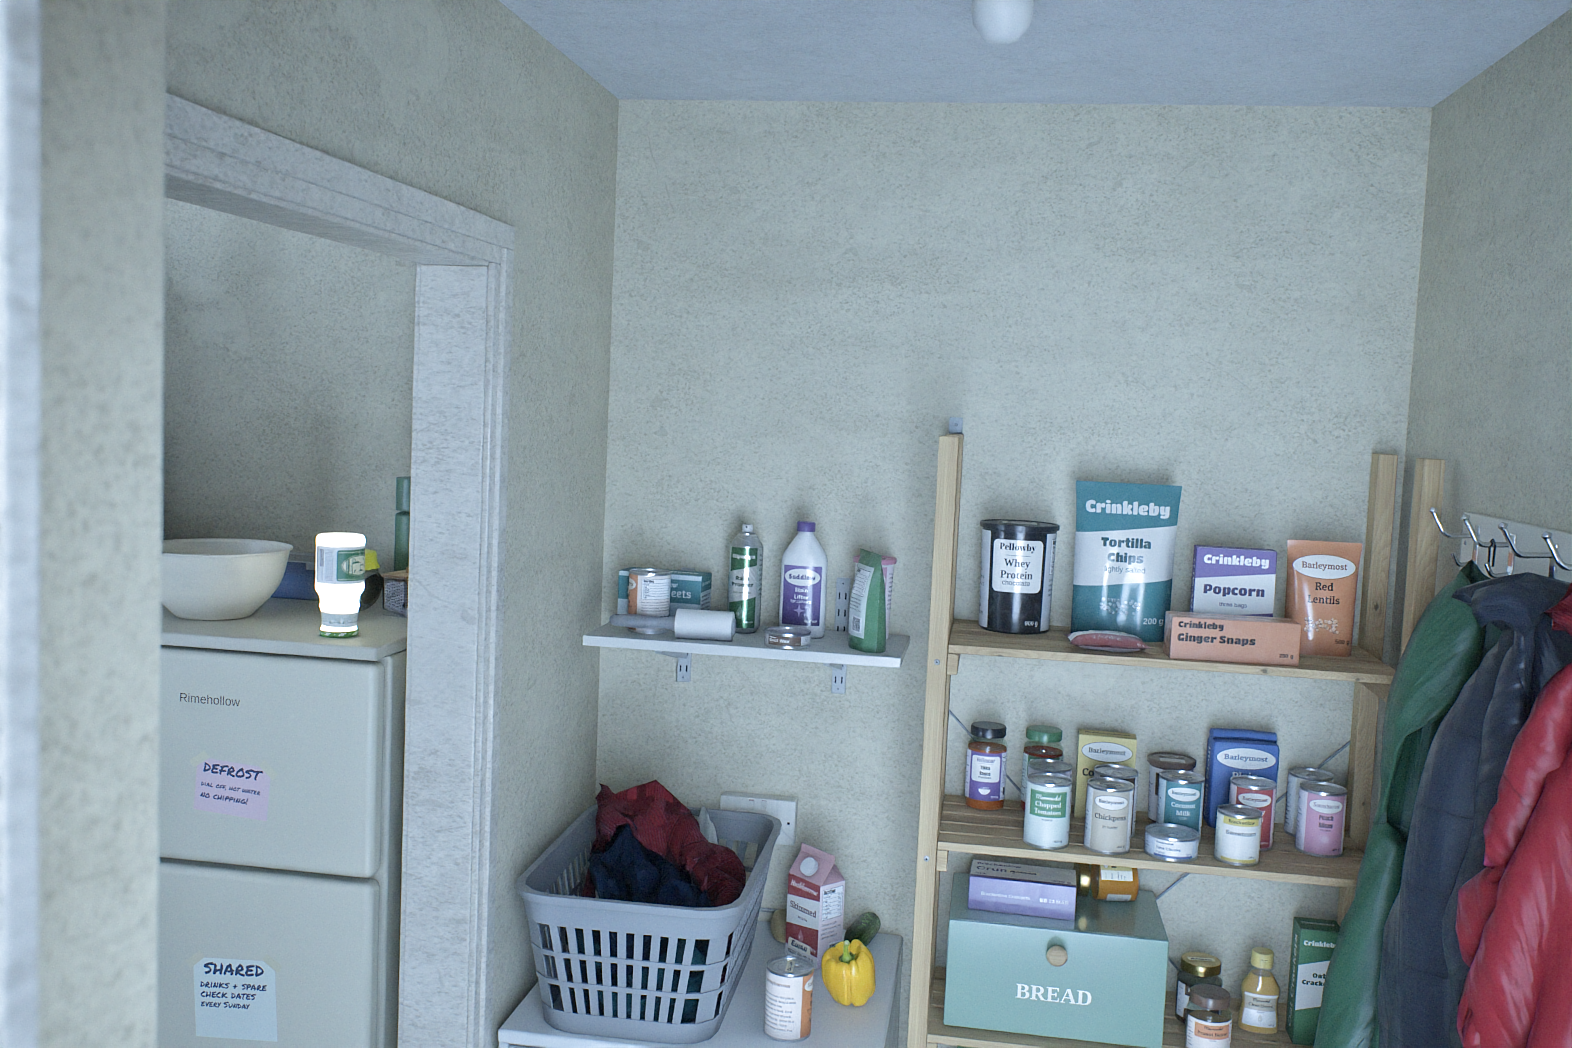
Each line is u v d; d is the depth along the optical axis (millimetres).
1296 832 2322
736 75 2361
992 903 2350
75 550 455
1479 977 1414
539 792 2352
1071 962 2279
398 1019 2091
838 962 2273
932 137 2506
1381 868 1913
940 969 2567
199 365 2763
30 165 344
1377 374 2413
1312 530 2448
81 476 456
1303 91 2298
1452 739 1621
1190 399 2466
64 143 439
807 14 1975
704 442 2611
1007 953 2295
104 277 462
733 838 2549
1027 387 2509
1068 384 2498
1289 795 2398
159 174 489
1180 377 2466
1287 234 2421
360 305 2700
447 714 2037
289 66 1418
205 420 2769
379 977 2202
